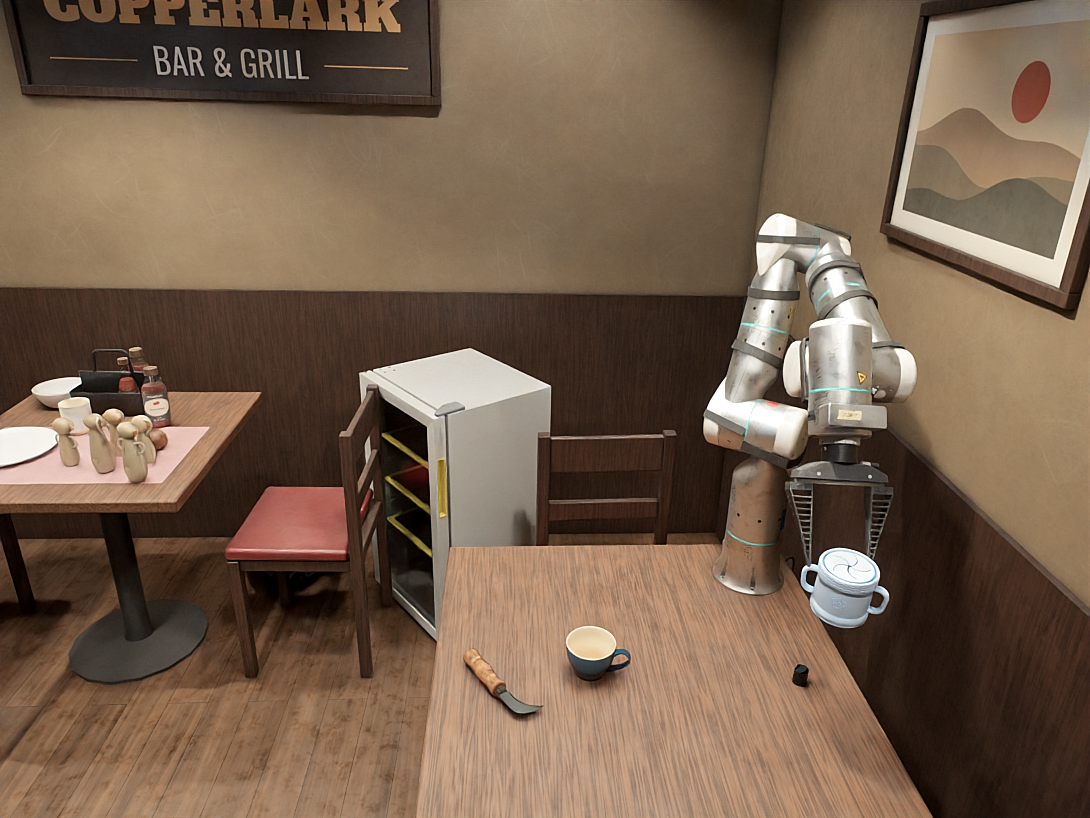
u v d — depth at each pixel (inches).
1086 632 46.93
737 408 63.45
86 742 86.95
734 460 120.34
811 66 91.61
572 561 70.77
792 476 49.30
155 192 105.52
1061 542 49.95
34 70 98.58
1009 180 54.59
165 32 97.83
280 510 98.20
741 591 66.87
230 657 100.18
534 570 69.31
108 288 109.82
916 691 66.47
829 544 84.59
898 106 71.07
